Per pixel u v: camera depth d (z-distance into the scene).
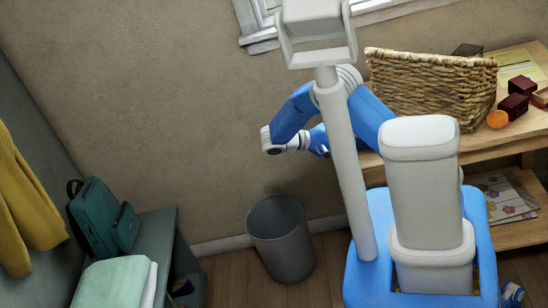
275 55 1.939
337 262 2.331
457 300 1.113
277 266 2.229
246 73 1.983
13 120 1.876
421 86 1.613
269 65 1.964
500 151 1.647
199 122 2.113
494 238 1.965
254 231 2.303
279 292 2.292
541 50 1.847
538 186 2.095
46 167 2.011
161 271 1.934
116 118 2.094
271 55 1.939
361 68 1.979
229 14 1.840
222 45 1.911
